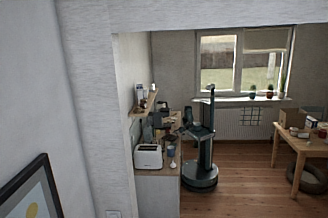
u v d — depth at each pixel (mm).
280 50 3566
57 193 876
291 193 2733
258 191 2872
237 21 873
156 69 3791
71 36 959
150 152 1935
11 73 682
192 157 3723
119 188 1222
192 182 2821
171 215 2106
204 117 2769
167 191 2012
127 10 900
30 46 770
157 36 3602
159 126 2773
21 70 725
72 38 961
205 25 890
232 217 2498
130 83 2231
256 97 3813
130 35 2256
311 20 847
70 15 929
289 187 2913
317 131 2759
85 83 1028
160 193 2028
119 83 1056
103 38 948
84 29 943
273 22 862
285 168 3304
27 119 750
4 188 632
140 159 1961
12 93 685
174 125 2911
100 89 1031
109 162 1168
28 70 758
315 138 2665
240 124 3874
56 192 870
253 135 3932
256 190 2891
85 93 1045
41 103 826
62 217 909
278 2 837
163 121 3058
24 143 734
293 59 3516
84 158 1176
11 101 681
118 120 1077
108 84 1018
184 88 3858
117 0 890
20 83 720
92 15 920
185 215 2560
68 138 1016
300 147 2488
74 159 1069
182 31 3537
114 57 983
